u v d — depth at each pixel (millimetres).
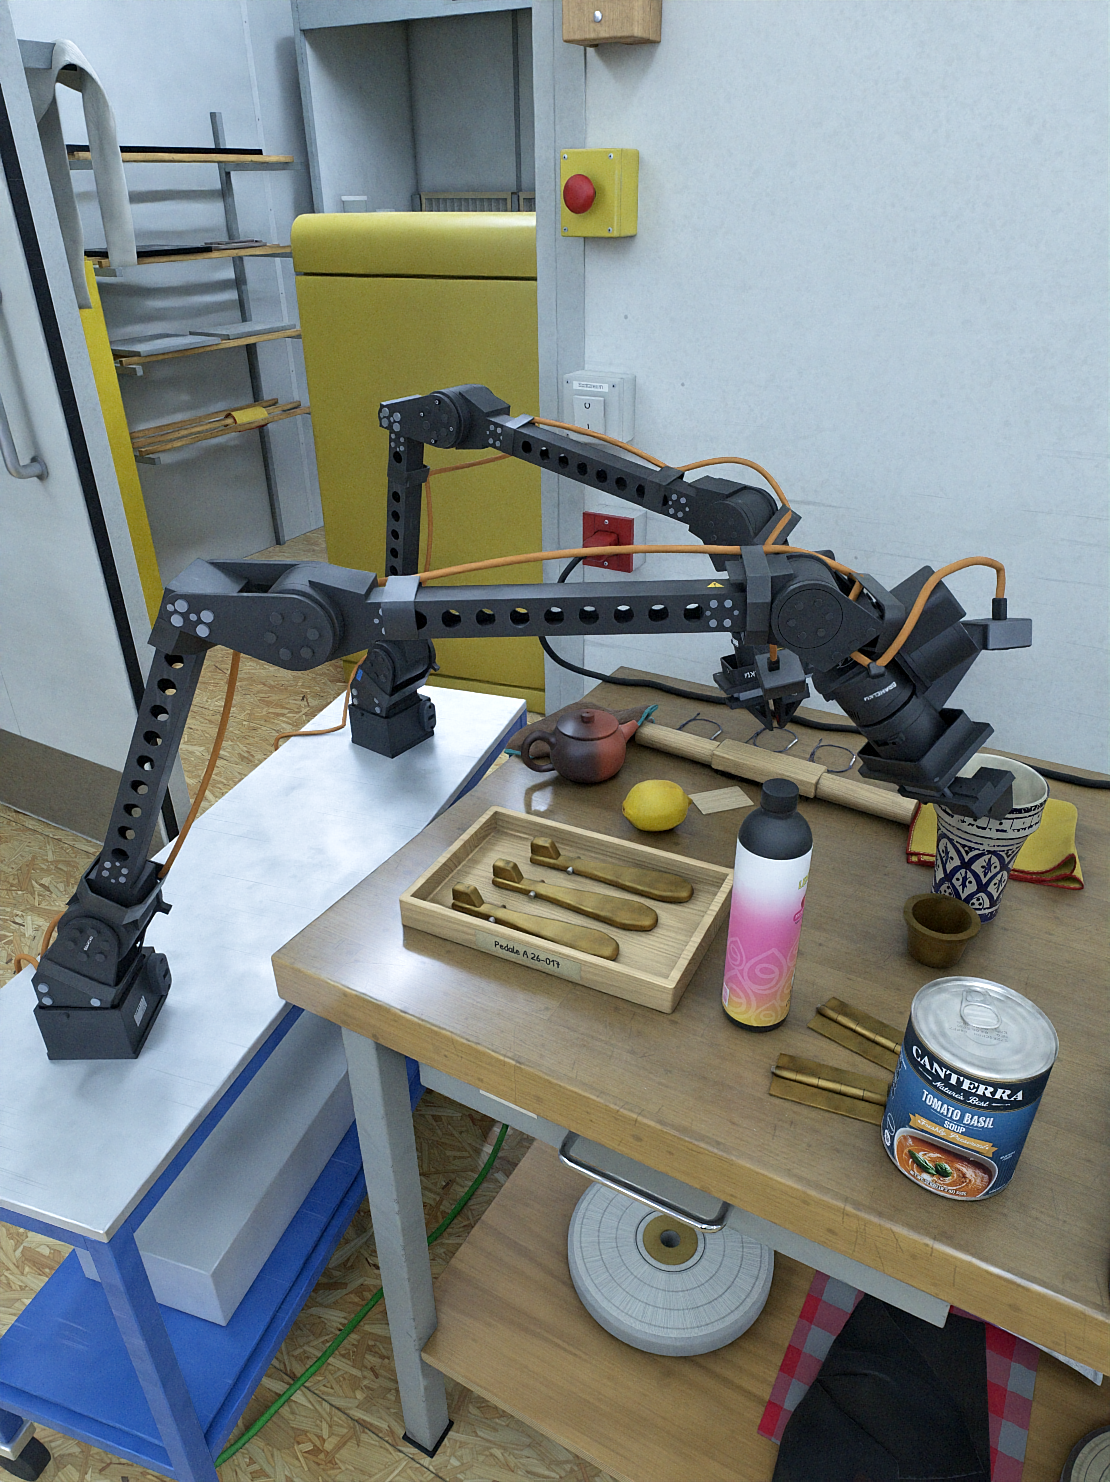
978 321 1078
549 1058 764
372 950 873
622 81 1148
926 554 1212
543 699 2941
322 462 2827
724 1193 706
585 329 1300
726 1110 720
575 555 813
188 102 3531
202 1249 1150
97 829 2364
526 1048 773
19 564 2049
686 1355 1135
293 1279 1227
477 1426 1282
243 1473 1238
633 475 1103
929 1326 1165
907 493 1192
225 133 3691
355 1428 1281
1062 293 1030
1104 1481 1006
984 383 1101
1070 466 1095
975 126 1005
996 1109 609
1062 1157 683
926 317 1101
